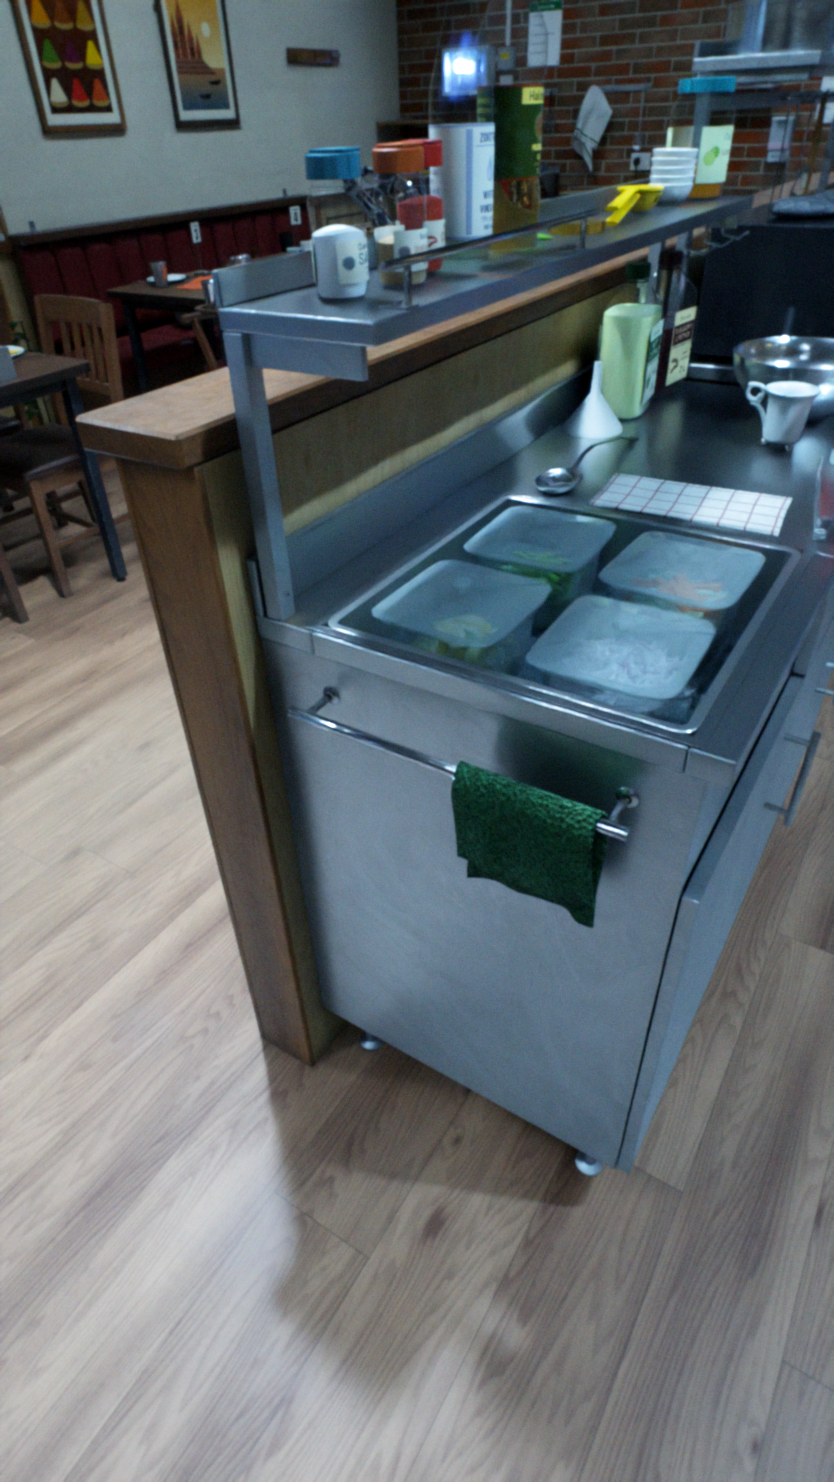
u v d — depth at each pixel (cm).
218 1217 126.5
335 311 72.4
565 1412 106.2
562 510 118.1
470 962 110.2
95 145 407.6
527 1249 121.5
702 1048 146.4
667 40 484.3
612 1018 100.2
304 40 495.6
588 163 530.6
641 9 483.1
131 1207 128.0
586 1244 121.8
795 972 158.4
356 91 543.8
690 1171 129.6
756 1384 107.8
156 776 212.5
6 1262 122.4
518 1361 110.7
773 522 110.9
